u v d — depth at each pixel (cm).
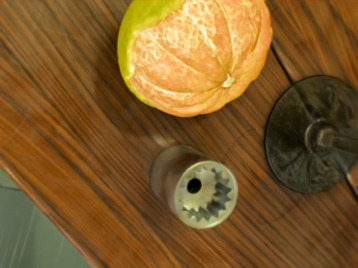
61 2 22.1
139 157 24.9
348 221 31.0
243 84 21.1
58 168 23.5
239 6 18.4
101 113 23.7
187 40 17.9
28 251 66.0
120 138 24.3
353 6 28.0
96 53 23.1
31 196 23.3
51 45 22.3
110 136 24.1
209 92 19.9
